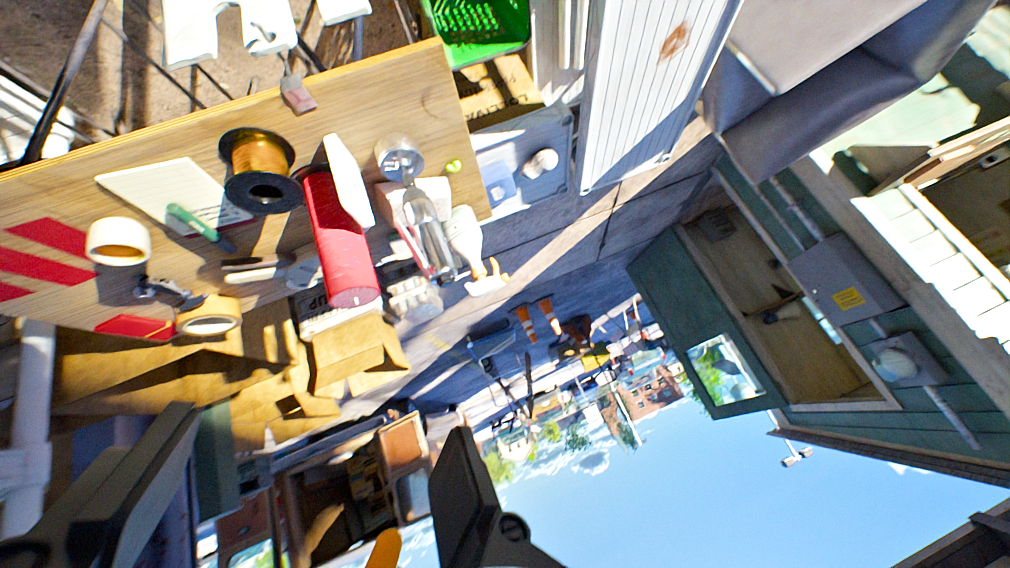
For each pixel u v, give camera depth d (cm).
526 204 142.2
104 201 49.0
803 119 140.9
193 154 48.3
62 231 50.1
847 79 133.5
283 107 47.7
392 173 60.4
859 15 90.7
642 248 407.2
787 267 254.1
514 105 117.5
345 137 55.2
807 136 143.1
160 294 68.3
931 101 218.6
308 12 98.0
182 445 9.2
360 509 634.4
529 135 109.4
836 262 202.4
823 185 205.7
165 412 9.2
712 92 139.7
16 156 91.9
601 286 481.3
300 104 48.0
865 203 193.0
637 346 601.1
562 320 568.0
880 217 189.6
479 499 10.9
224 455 156.3
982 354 166.2
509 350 605.6
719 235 372.5
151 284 62.8
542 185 135.7
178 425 9.0
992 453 179.3
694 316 371.7
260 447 198.9
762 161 151.9
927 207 190.8
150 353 83.8
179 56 44.3
